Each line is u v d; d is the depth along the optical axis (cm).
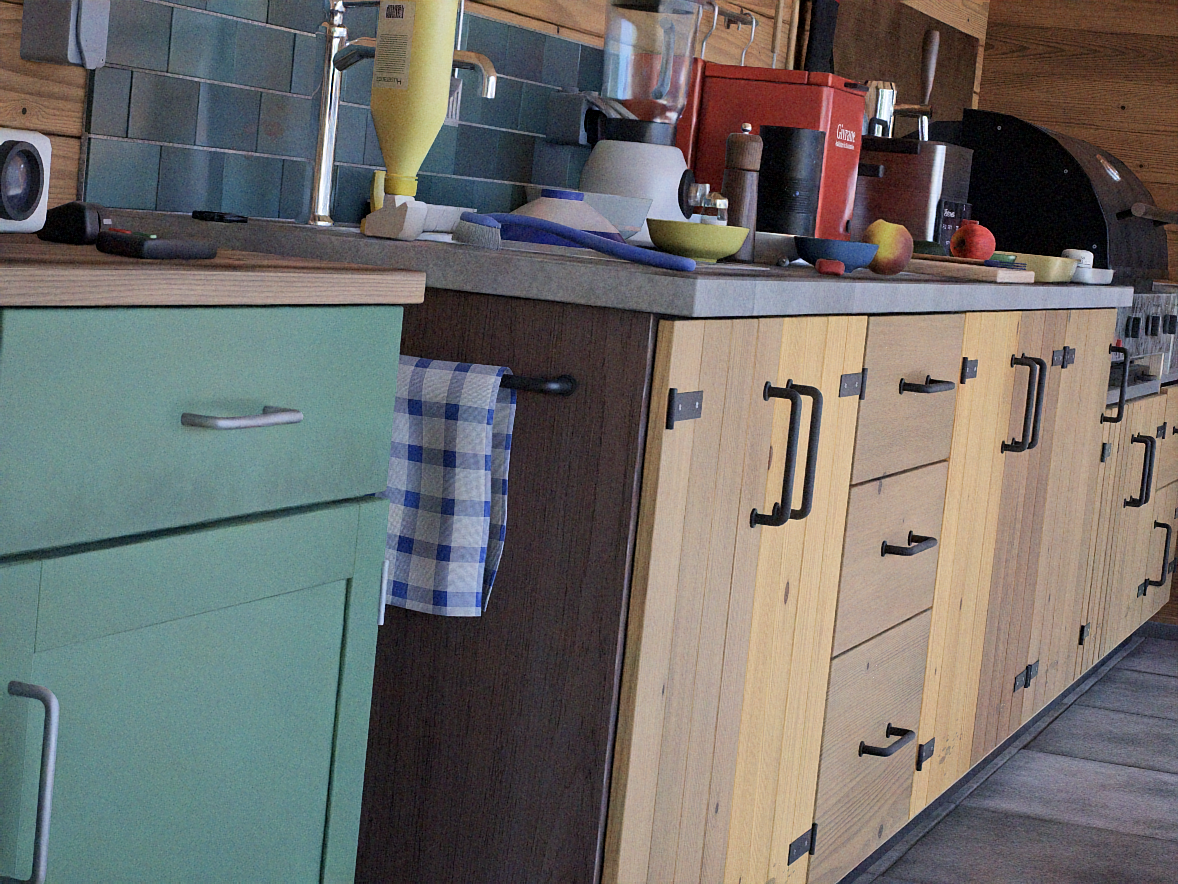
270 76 307.4
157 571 202.2
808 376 302.3
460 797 261.0
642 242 371.9
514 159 383.4
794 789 320.4
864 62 571.3
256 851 226.6
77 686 194.1
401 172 268.3
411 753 262.5
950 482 387.4
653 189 371.6
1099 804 470.2
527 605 257.5
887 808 373.7
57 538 188.4
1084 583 527.7
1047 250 529.7
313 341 224.2
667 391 252.9
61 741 192.9
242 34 299.6
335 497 232.4
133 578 198.8
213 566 211.0
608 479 254.0
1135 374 563.9
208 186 296.3
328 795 239.2
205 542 209.2
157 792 208.1
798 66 524.3
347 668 238.5
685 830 277.6
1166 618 682.5
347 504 235.8
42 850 183.7
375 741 263.8
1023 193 530.7
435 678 261.2
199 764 214.4
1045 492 468.5
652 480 253.8
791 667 311.5
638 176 371.2
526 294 254.7
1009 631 451.3
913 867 409.4
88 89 270.9
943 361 371.5
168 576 204.0
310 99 318.1
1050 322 451.3
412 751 262.5
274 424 210.7
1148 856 433.3
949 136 536.3
